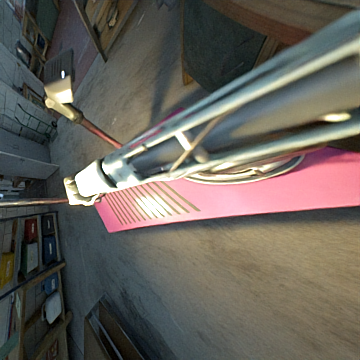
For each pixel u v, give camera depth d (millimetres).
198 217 502
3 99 2311
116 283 1275
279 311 726
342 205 378
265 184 429
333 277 662
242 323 787
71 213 1996
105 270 1379
